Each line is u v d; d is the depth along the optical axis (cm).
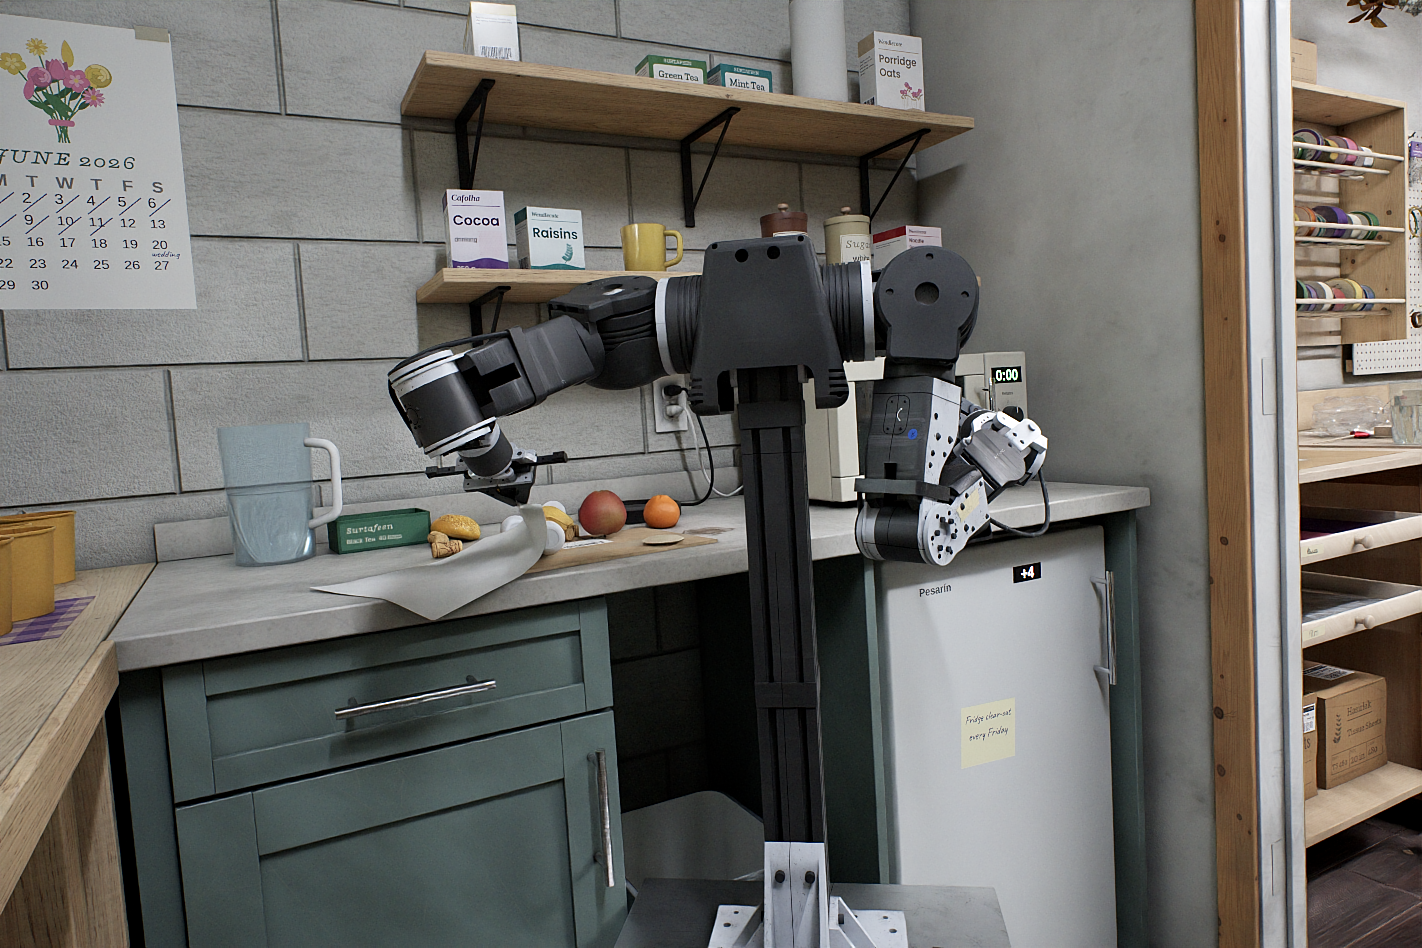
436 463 157.7
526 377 79.2
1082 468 171.3
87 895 83.7
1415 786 188.8
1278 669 146.8
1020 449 93.2
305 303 147.2
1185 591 154.4
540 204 164.9
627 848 153.1
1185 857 158.8
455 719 103.0
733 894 112.1
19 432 130.2
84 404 133.7
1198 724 154.4
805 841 90.7
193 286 139.5
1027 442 94.3
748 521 88.3
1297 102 252.2
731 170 183.2
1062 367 173.5
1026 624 151.2
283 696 95.3
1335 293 258.5
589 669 110.4
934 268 82.6
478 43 139.5
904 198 204.0
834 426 149.3
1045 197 173.6
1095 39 160.9
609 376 88.7
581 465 170.1
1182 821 158.7
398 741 100.1
